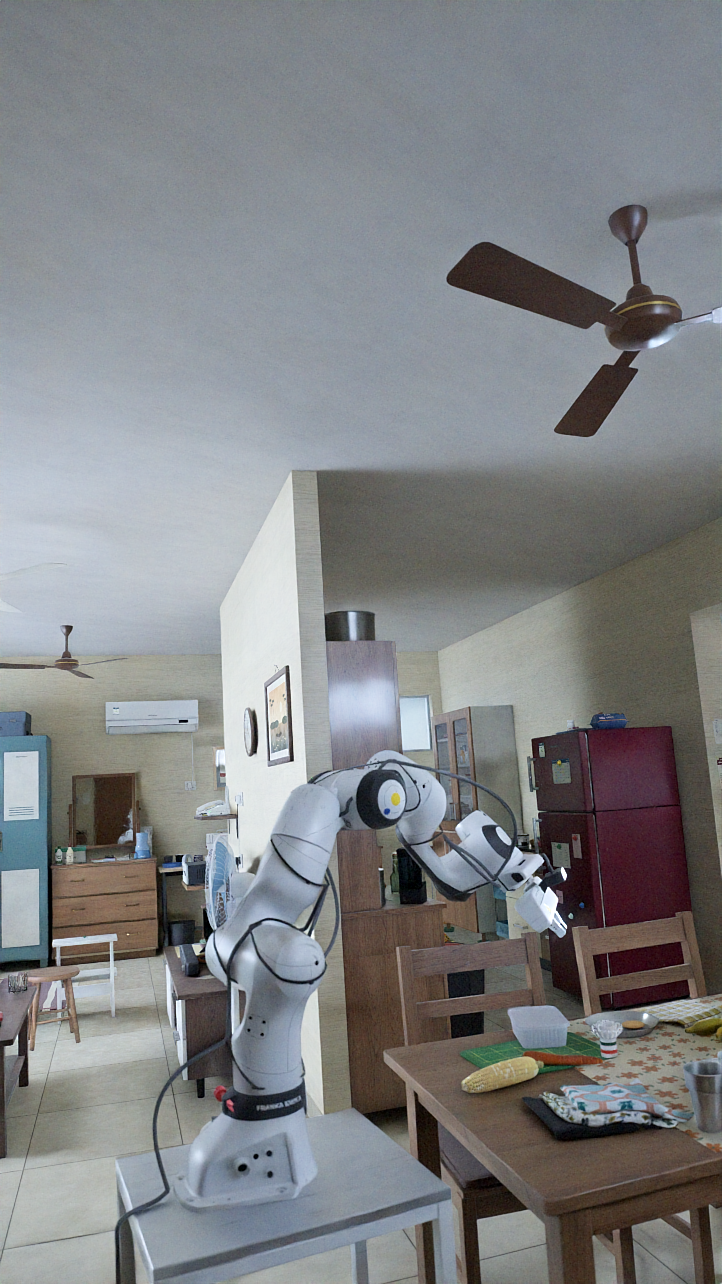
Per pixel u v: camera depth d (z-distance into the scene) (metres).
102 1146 3.225
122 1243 1.319
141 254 2.112
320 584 3.573
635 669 5.495
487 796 7.009
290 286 2.295
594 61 1.599
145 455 3.372
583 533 4.859
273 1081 1.255
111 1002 5.222
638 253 2.231
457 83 1.638
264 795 4.391
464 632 7.874
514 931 6.131
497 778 7.064
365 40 1.526
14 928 6.818
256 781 4.640
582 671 6.128
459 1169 1.937
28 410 2.914
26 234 2.001
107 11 1.428
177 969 4.279
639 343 2.033
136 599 5.784
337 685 3.536
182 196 1.913
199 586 5.538
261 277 2.245
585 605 6.078
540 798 5.294
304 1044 3.515
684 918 2.625
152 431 3.154
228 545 4.669
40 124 1.669
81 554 4.656
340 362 2.730
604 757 4.872
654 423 3.359
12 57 1.505
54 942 5.196
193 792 7.918
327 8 1.454
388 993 3.367
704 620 4.984
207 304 2.354
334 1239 1.122
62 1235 2.546
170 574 5.195
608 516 4.561
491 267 1.723
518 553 5.211
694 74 1.639
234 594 5.412
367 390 2.938
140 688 7.948
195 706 7.854
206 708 8.094
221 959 1.329
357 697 3.552
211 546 4.667
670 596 5.134
